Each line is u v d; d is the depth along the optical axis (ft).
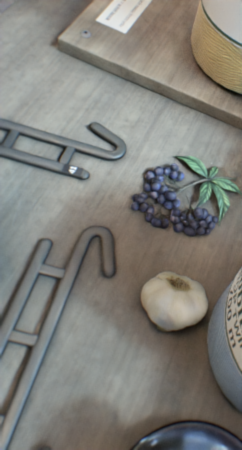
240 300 0.885
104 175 1.335
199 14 1.508
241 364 0.902
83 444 0.958
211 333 1.072
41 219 1.207
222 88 1.594
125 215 1.281
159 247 1.256
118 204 1.295
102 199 1.290
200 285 1.146
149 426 1.010
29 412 0.963
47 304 1.093
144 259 1.224
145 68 1.544
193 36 1.578
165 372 1.081
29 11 1.626
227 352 0.962
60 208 1.240
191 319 1.063
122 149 1.376
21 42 1.534
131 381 1.050
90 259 1.184
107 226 1.248
